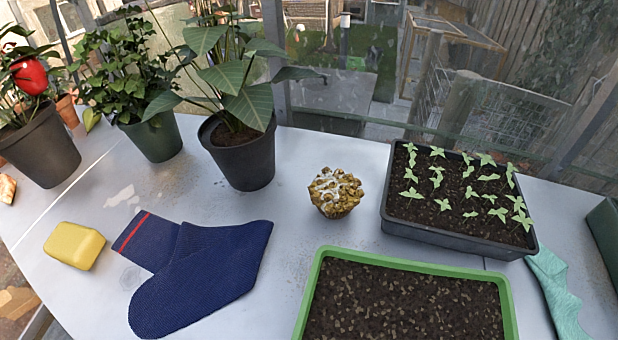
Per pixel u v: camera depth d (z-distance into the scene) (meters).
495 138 1.803
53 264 0.249
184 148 0.451
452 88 0.459
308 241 0.302
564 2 0.898
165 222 0.315
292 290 0.255
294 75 0.269
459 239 0.255
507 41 1.793
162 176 0.392
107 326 0.204
